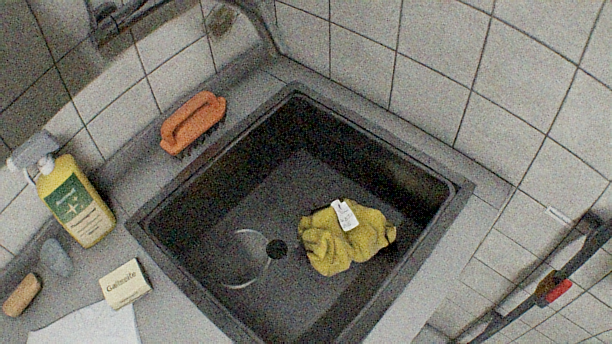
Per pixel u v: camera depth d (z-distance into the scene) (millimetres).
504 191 688
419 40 638
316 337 712
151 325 555
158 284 599
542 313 860
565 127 531
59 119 552
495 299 979
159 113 755
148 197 701
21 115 473
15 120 466
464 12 539
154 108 737
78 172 536
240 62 846
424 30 616
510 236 786
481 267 934
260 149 850
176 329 554
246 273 794
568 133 533
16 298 523
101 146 668
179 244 784
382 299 579
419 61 669
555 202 636
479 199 680
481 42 554
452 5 546
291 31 847
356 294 763
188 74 764
